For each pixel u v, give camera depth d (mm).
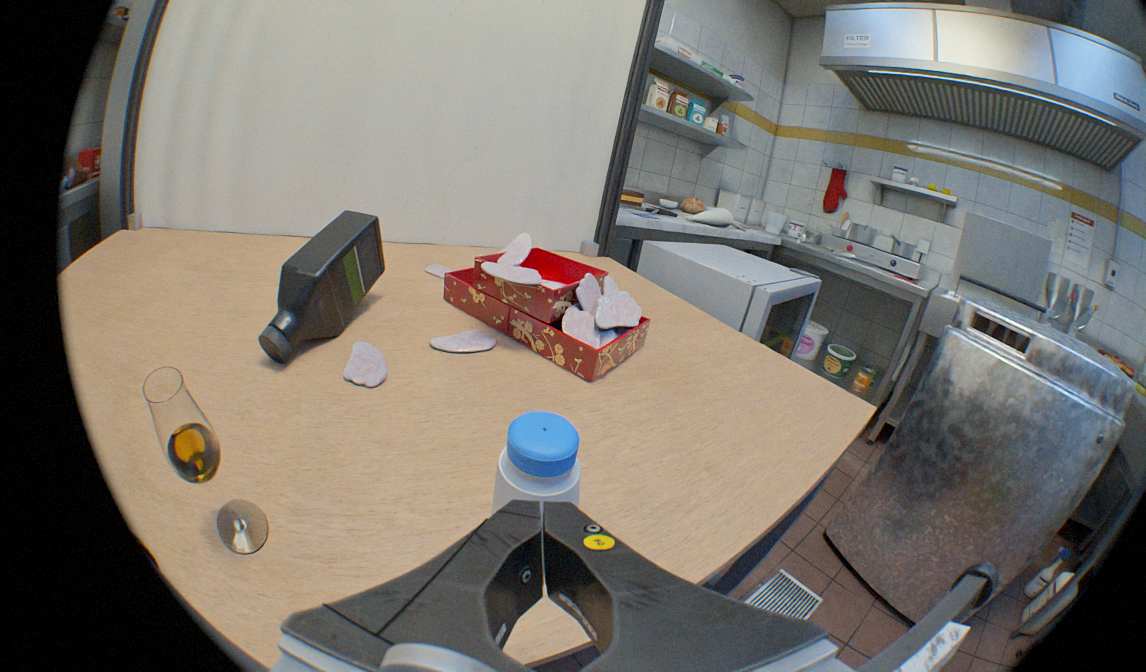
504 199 849
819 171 2475
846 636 423
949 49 1010
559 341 415
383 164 655
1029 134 1030
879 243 2071
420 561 133
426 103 669
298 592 61
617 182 986
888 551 592
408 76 626
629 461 284
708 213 1676
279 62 423
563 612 130
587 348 396
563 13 773
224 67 323
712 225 1725
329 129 555
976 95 1102
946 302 1202
